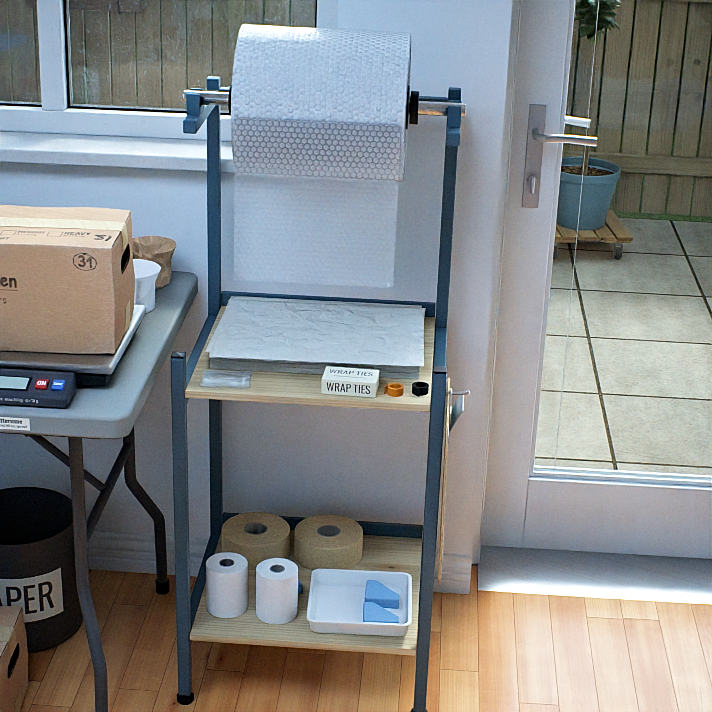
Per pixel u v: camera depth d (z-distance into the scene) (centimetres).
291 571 286.8
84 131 306.0
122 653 306.0
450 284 303.7
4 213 255.7
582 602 329.9
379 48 251.3
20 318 246.3
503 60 284.4
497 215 309.5
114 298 244.9
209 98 262.3
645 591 334.2
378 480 323.3
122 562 334.9
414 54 285.2
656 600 331.4
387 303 299.3
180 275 301.0
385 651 282.2
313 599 293.3
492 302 317.5
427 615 278.3
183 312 286.4
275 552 306.5
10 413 238.9
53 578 300.6
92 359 247.2
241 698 293.0
